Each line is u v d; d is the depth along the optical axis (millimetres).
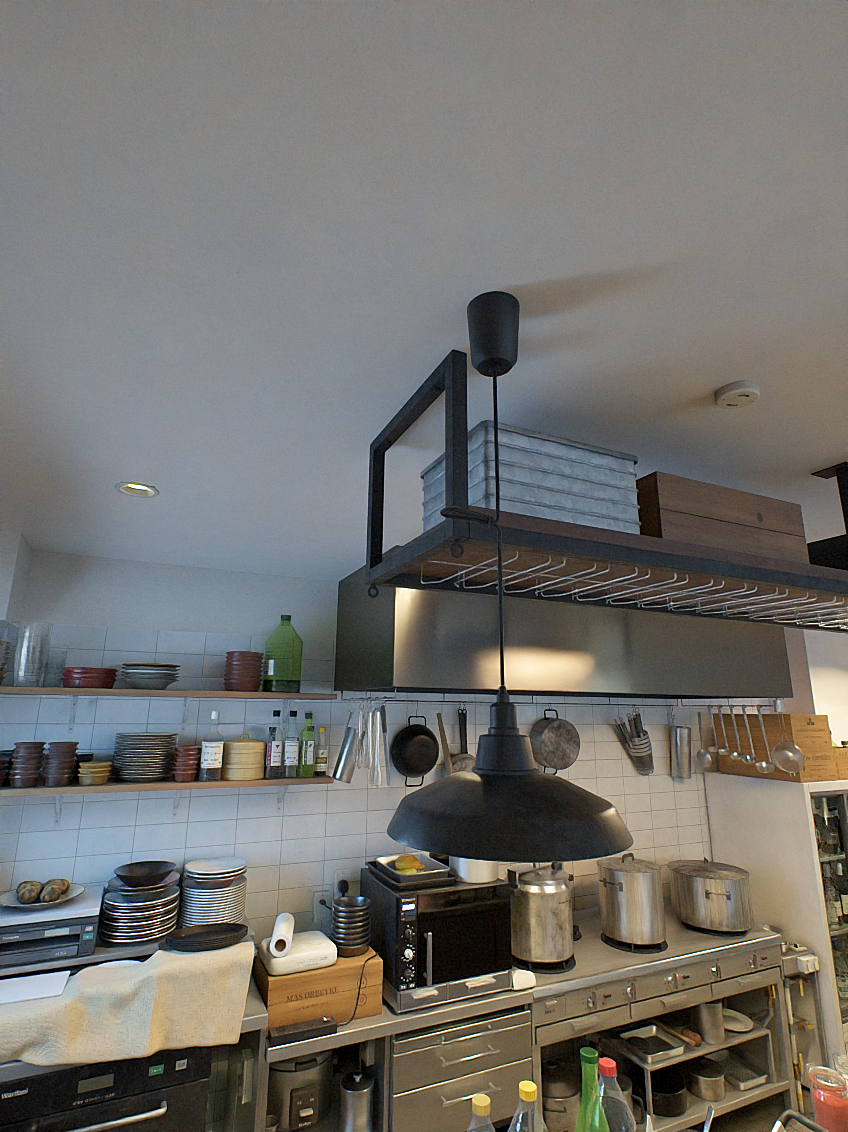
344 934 2179
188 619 2619
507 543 999
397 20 546
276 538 2218
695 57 574
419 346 1035
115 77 598
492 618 2391
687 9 535
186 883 2290
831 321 957
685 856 3498
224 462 1535
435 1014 2119
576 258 830
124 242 811
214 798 2508
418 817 681
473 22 547
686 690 2755
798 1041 3012
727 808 3511
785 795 3207
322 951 2083
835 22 543
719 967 2676
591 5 532
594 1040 2662
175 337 1018
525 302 921
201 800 2486
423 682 2203
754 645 3021
